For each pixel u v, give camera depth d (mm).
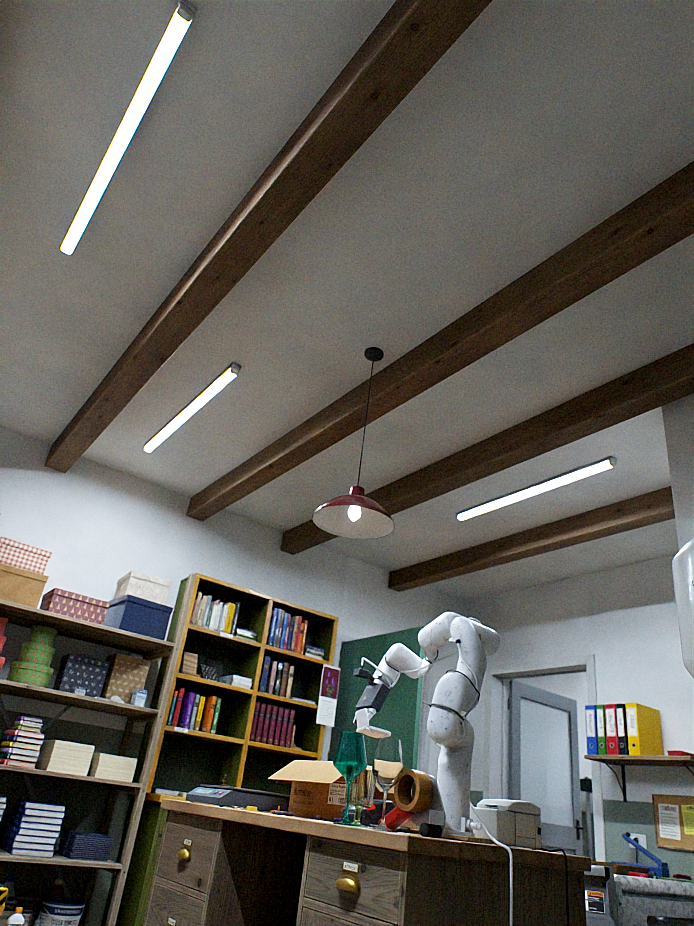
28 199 2513
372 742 4516
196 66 1979
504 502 4202
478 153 2124
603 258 2250
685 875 3847
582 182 2172
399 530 4930
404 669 2317
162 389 3588
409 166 2195
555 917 1777
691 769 4115
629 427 3389
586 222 2309
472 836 1789
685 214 2059
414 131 2082
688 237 2315
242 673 4593
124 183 2394
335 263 2620
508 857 1712
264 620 4616
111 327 3155
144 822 3704
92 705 3749
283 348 3143
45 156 2330
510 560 4792
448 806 1816
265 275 2725
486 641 2064
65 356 3416
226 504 4495
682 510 2826
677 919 2662
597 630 5004
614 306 2649
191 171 2314
